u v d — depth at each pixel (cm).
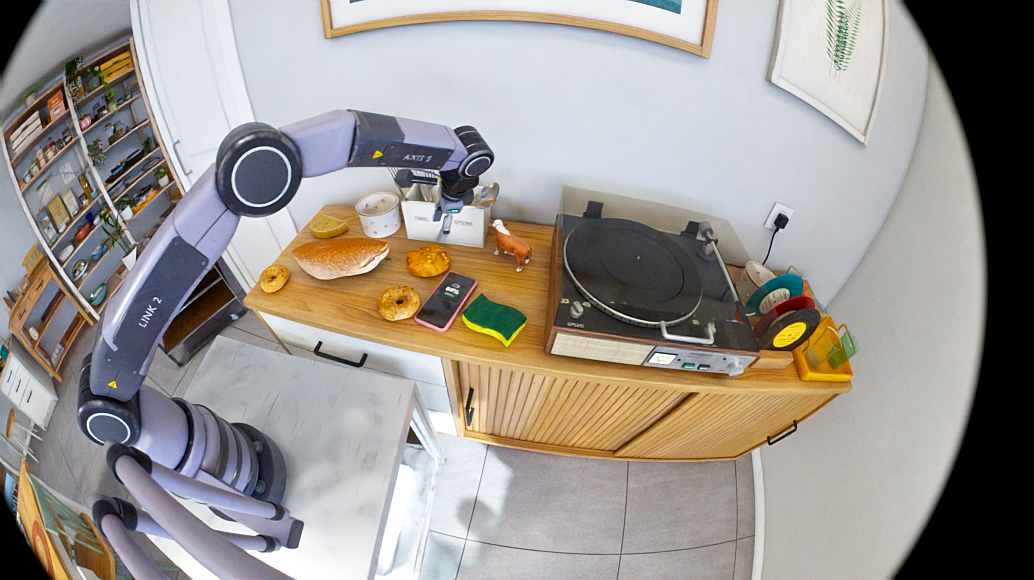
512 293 66.2
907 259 27.3
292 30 54.3
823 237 56.0
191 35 51.8
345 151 27.4
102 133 137.9
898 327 30.4
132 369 18.4
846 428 45.5
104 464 74.3
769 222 61.2
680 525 82.8
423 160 35.6
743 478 89.3
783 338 44.0
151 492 6.7
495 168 75.7
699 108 50.5
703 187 63.3
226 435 34.7
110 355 15.9
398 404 56.2
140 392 24.2
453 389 70.4
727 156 55.4
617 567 76.1
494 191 66.3
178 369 132.0
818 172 45.4
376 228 78.0
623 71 50.9
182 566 24.7
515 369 55.5
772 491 72.4
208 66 61.4
